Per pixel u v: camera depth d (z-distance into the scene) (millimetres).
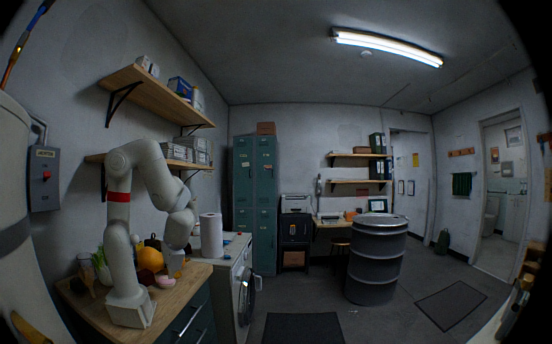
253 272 1188
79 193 519
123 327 278
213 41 1250
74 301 269
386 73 1514
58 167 372
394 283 1292
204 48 1332
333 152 2318
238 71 1778
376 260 1336
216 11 908
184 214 476
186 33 1095
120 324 282
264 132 2300
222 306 826
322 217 2237
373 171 2327
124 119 790
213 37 1198
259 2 848
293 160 2616
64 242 401
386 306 1215
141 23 715
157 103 910
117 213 440
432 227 2271
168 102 919
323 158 2564
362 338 906
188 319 546
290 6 875
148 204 1019
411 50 945
